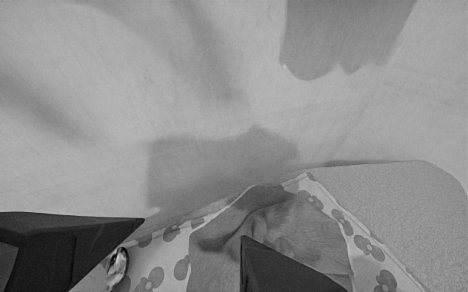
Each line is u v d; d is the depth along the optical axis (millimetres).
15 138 106
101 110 132
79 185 173
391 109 338
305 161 466
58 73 97
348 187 219
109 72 116
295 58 189
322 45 192
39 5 70
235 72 168
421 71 259
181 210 335
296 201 183
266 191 208
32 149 119
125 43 108
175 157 217
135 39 109
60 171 149
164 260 145
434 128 265
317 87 248
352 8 168
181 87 154
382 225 168
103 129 144
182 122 183
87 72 107
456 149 237
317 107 290
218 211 192
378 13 189
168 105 161
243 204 198
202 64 147
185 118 181
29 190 141
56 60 91
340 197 206
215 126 211
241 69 169
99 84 118
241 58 160
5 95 86
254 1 126
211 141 228
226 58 153
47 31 79
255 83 190
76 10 80
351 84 287
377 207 189
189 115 181
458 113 223
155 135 178
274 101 227
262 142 289
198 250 141
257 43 155
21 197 141
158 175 227
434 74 240
